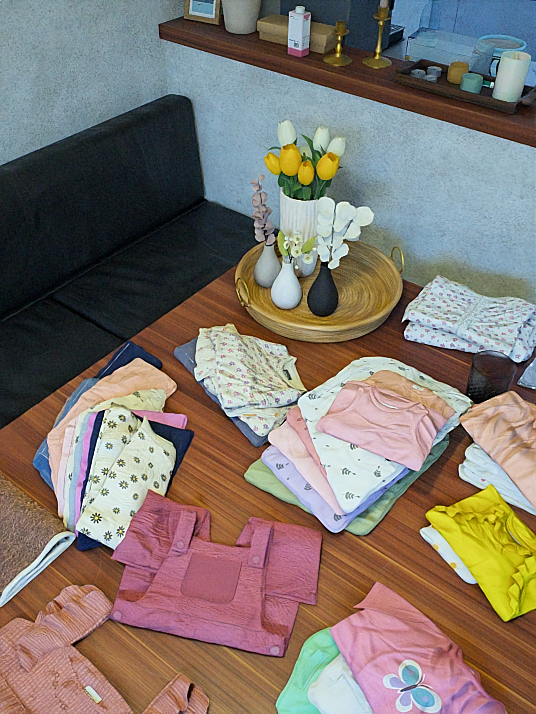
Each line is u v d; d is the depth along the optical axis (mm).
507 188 1802
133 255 2193
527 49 3498
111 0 2034
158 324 1510
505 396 1233
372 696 866
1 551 1062
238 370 1300
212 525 1126
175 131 2266
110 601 1011
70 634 964
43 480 1187
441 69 1884
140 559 1060
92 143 2026
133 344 1444
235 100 2209
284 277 1497
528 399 1358
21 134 1978
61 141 2021
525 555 1068
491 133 1731
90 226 2107
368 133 1972
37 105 1981
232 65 2143
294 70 1990
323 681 922
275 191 2310
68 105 2067
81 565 1067
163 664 955
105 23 2051
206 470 1210
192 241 2270
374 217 2115
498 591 1021
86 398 1260
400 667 890
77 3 1947
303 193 1478
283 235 1458
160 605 997
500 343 1404
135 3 2109
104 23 2048
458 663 912
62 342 1872
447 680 880
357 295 1590
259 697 924
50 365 1807
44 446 1212
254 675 946
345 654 919
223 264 2181
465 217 1923
